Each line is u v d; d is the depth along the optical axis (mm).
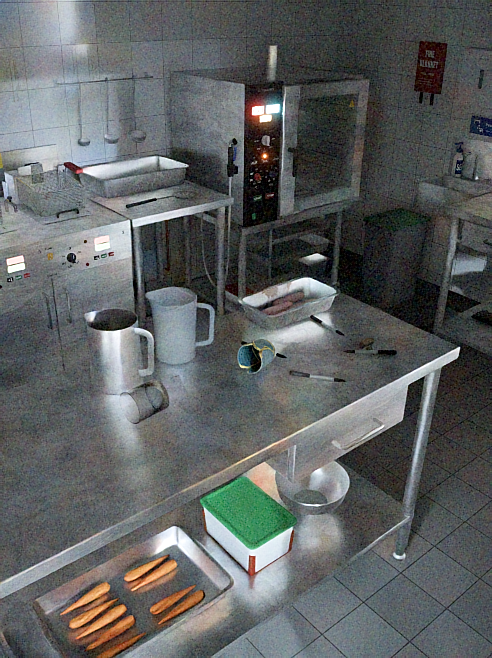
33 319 2784
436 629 2060
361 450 2885
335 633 2046
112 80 3307
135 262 3055
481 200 3284
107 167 3425
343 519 2195
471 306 4071
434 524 2482
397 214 4128
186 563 2012
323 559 2036
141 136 3564
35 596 1809
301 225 4025
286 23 3965
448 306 4212
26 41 3026
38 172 3088
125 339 1592
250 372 1748
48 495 1318
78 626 1780
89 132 3413
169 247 4045
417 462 2100
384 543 2393
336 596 2176
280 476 2285
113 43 3308
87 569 1902
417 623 2080
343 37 4240
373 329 1996
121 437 1495
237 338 1930
